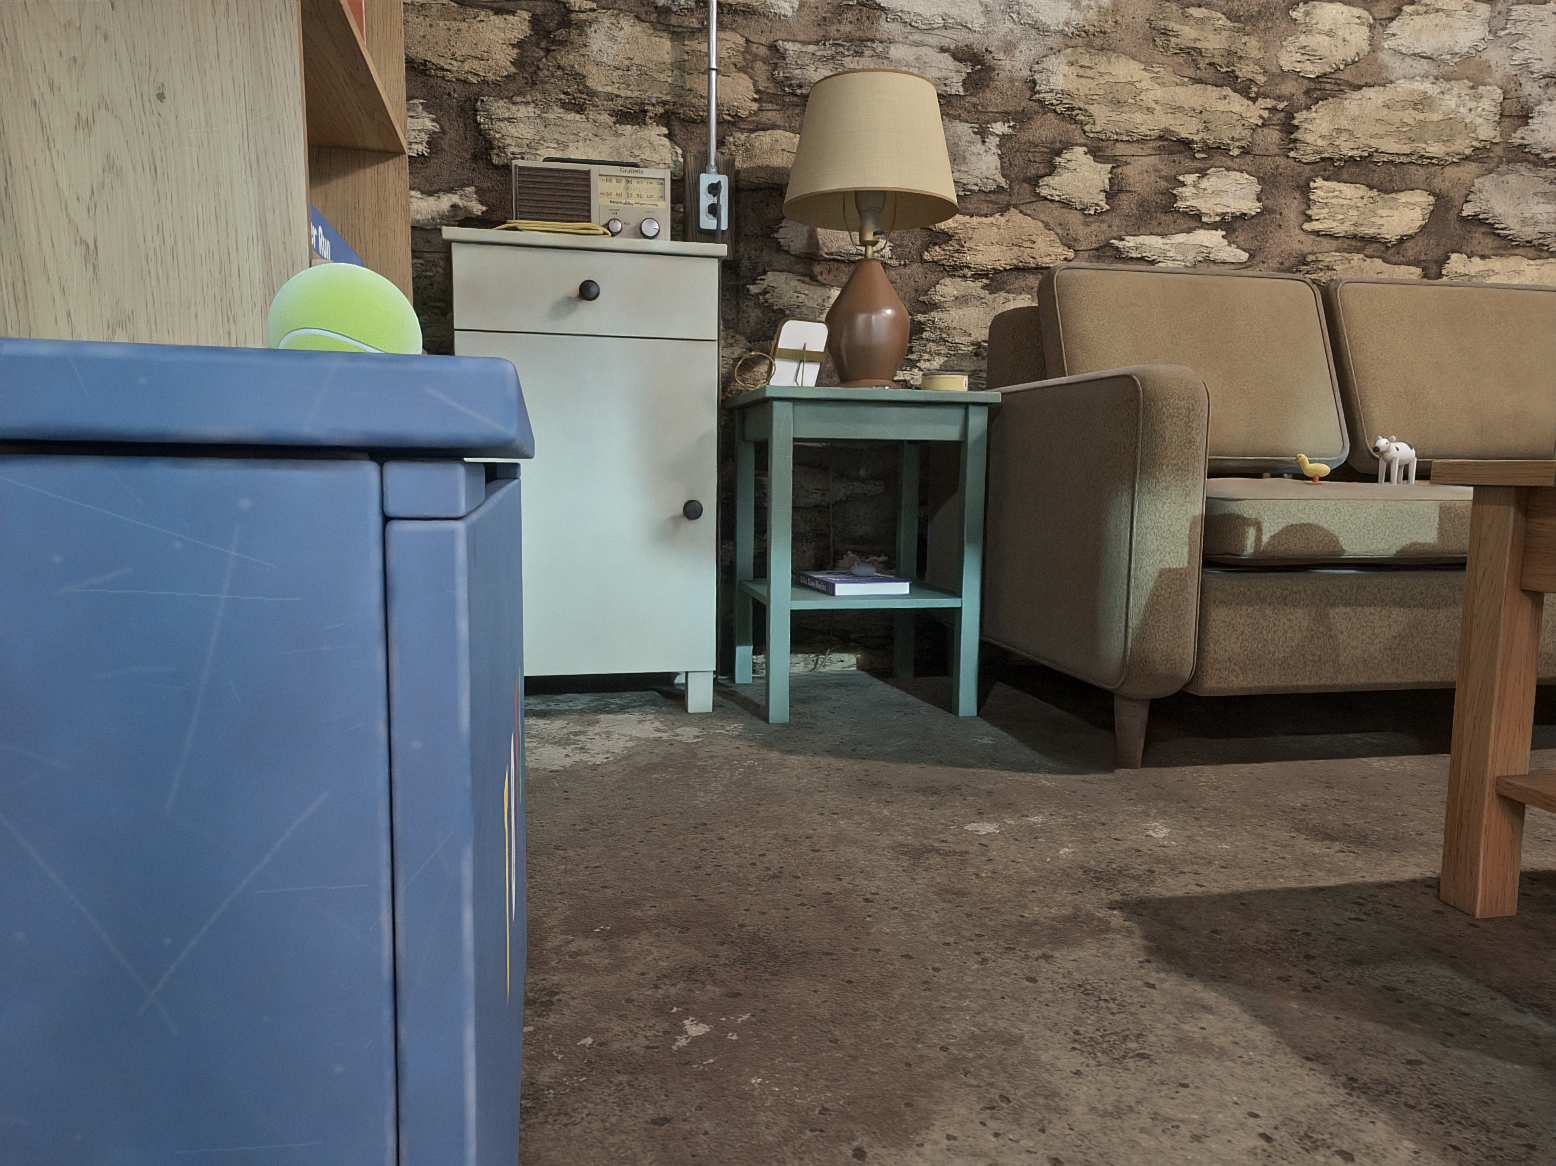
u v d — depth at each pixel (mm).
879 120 1878
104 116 888
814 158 1918
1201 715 1987
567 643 1859
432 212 2089
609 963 970
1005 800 1460
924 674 2340
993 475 1953
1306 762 1678
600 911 1082
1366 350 2181
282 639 239
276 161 918
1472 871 1104
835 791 1489
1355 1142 733
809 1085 785
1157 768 1629
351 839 247
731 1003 901
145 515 230
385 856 250
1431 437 2148
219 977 244
